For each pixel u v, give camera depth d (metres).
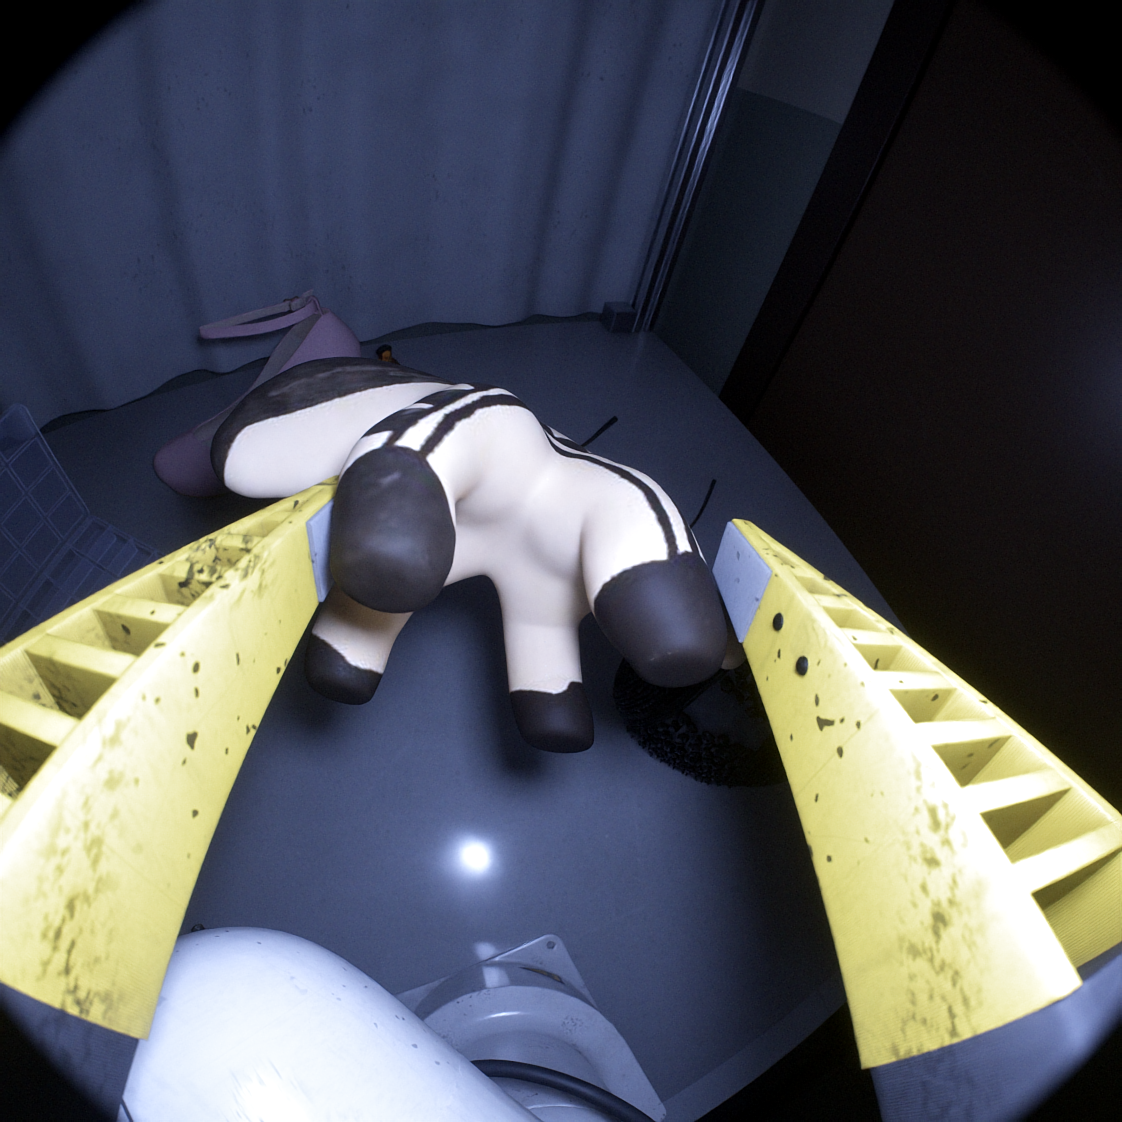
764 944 0.280
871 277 0.475
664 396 0.619
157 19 0.171
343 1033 0.052
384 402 0.110
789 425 0.674
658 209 0.564
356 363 0.114
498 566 0.129
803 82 0.423
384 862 0.276
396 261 0.522
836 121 0.418
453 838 0.294
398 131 0.388
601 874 0.297
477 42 0.334
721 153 0.592
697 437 0.582
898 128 0.355
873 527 0.589
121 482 0.389
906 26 0.264
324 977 0.062
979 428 0.420
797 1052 0.792
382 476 0.071
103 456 0.402
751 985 0.261
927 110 0.313
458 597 0.398
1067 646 0.369
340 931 0.243
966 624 0.488
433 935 0.255
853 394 0.560
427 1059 0.058
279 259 0.434
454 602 0.394
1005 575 0.430
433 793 0.308
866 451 0.568
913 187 0.377
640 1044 0.231
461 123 0.411
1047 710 0.397
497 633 0.386
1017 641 0.427
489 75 0.370
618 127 0.469
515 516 0.116
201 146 0.296
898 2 0.251
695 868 0.308
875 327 0.497
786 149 0.499
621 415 0.576
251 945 0.061
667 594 0.085
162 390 0.534
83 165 0.237
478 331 0.632
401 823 0.293
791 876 0.312
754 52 0.448
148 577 0.050
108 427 0.425
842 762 0.053
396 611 0.077
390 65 0.321
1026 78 0.204
